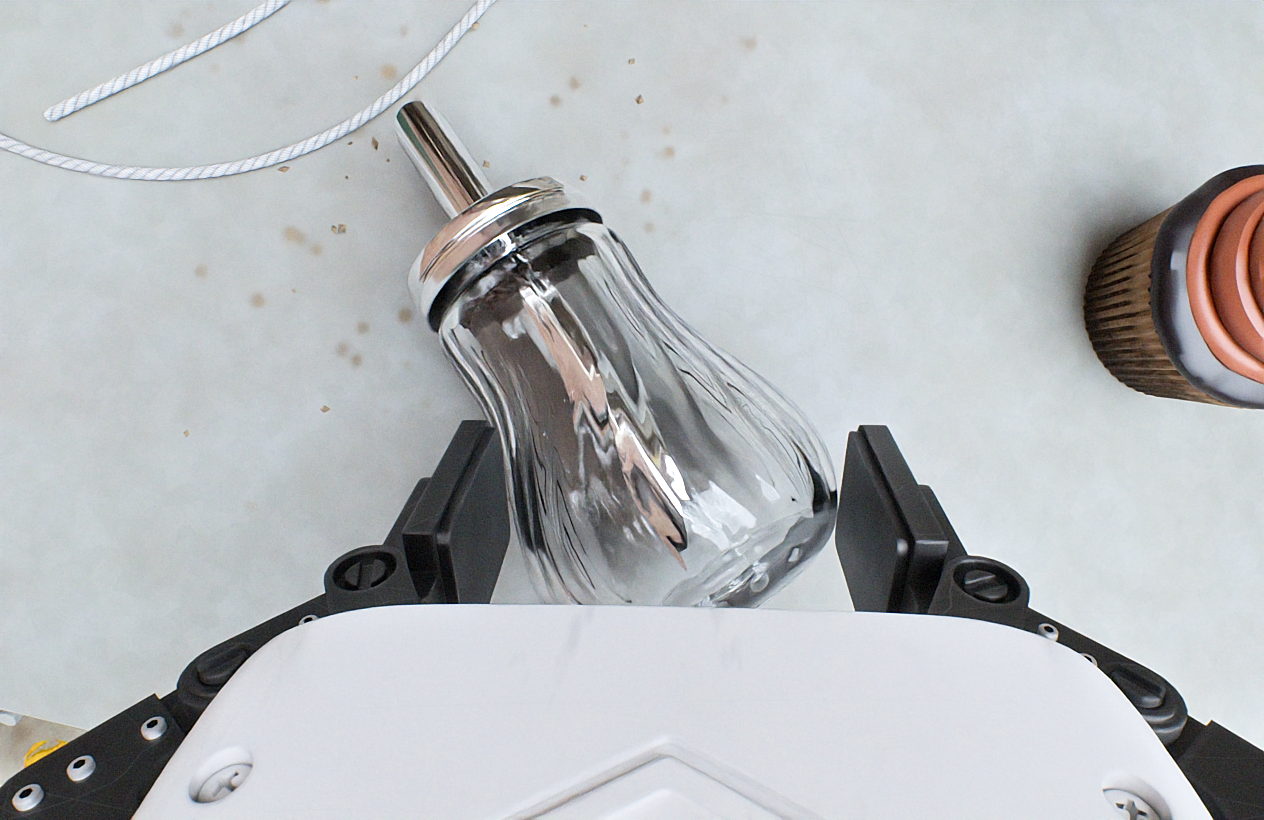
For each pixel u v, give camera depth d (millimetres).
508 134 202
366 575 112
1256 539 223
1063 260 219
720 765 66
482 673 75
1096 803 63
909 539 116
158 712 97
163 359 189
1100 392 219
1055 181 220
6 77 187
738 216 208
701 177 208
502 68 202
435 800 63
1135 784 66
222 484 189
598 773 65
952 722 69
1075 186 221
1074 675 75
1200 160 226
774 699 71
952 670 75
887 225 213
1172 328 183
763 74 211
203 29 193
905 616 82
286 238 194
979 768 65
